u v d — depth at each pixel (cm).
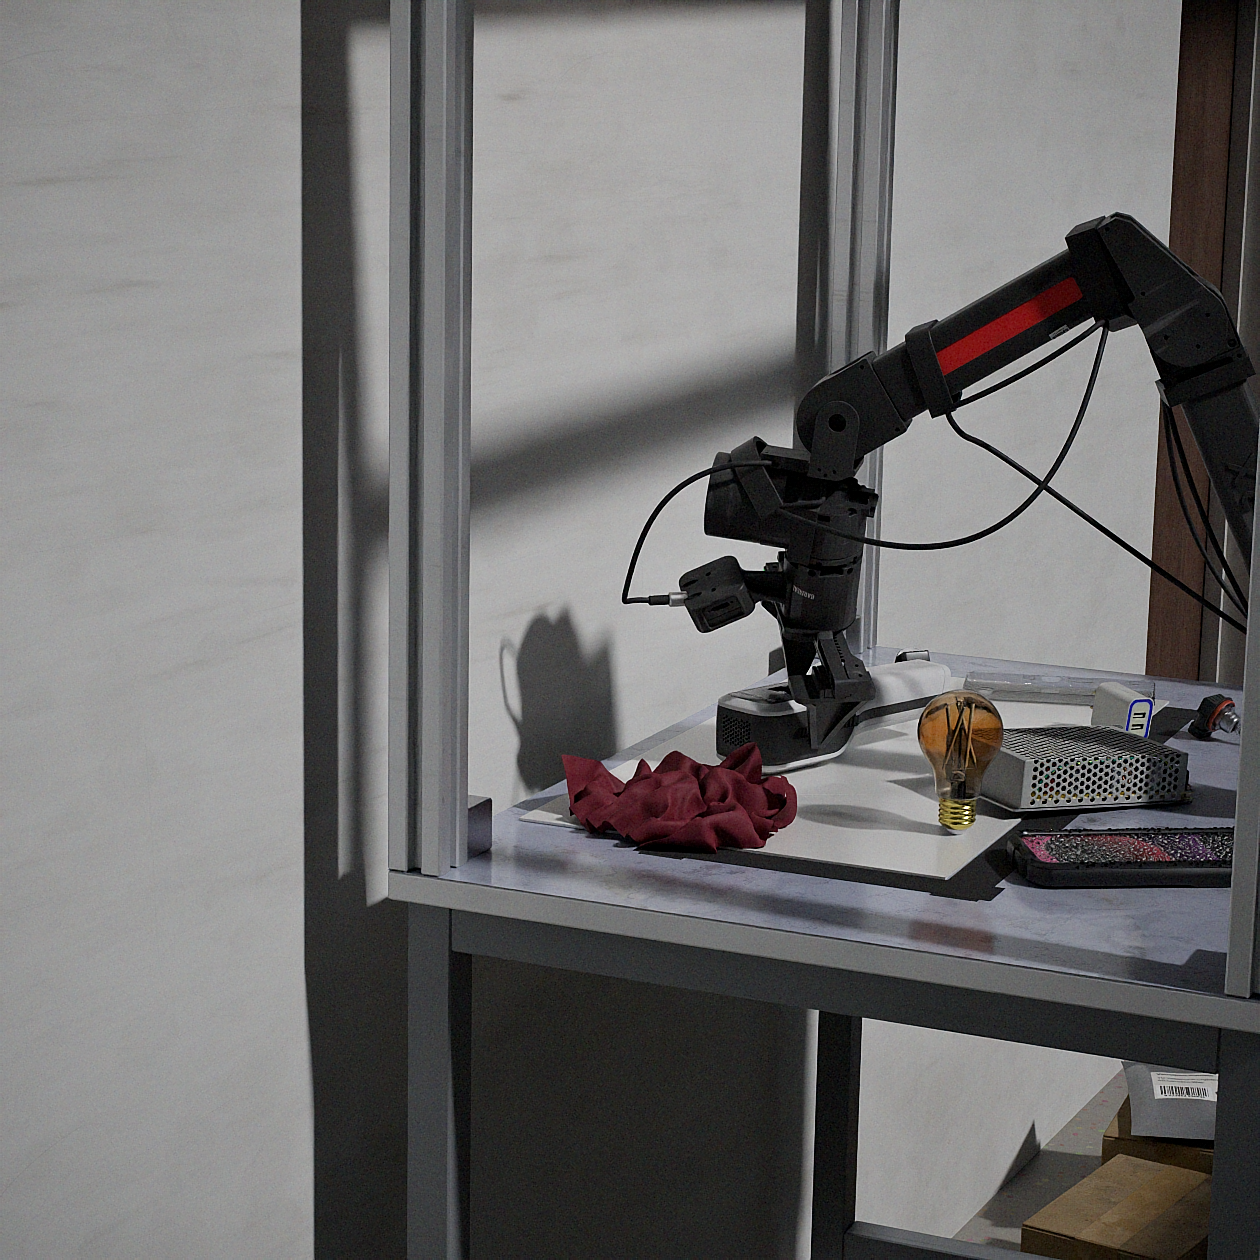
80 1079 178.2
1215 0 427.0
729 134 246.5
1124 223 202.2
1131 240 202.3
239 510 187.0
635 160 231.5
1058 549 337.8
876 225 258.3
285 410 190.5
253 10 182.5
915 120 283.9
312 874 199.6
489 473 215.7
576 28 220.4
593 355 228.6
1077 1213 304.0
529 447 220.8
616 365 232.3
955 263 297.8
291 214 188.7
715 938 185.8
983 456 311.5
